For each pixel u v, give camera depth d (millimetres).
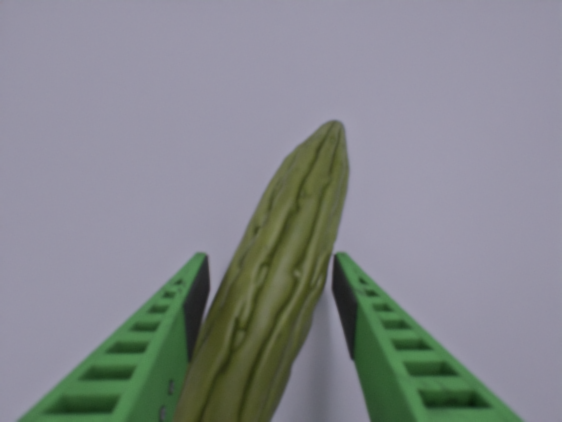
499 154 180
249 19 212
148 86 199
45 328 160
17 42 211
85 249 170
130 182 181
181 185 180
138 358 81
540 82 193
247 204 175
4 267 169
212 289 163
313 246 134
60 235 173
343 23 209
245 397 117
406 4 212
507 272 162
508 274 162
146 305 102
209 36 209
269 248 130
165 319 96
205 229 172
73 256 170
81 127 192
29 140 190
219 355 119
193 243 170
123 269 167
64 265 168
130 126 191
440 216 171
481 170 178
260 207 143
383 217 172
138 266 167
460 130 185
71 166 184
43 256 170
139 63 204
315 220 138
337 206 148
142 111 194
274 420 146
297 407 147
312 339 155
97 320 160
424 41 203
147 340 87
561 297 158
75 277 166
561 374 149
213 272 165
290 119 190
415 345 90
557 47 199
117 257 169
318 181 143
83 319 160
